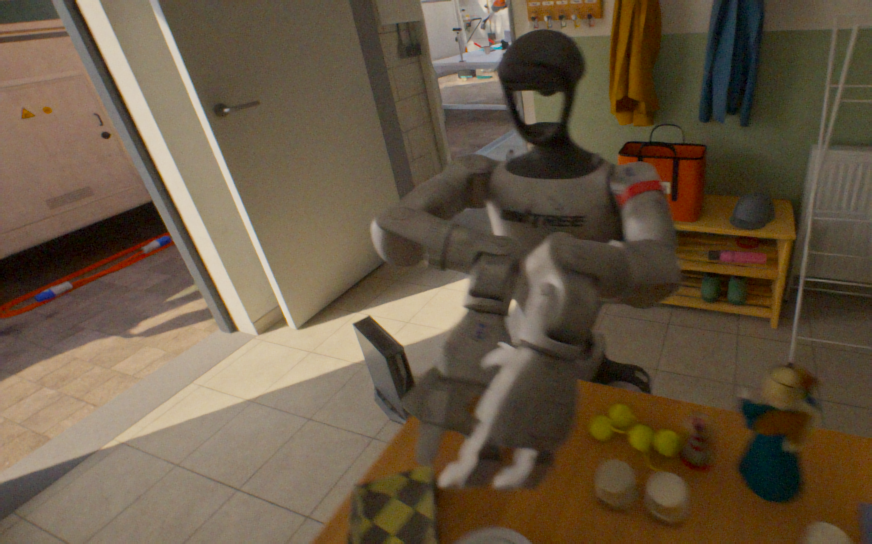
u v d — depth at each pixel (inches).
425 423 20.75
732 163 83.27
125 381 78.24
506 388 15.51
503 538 17.60
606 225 27.89
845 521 19.12
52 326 93.73
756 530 19.07
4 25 92.63
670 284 20.76
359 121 97.44
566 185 27.43
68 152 103.78
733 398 67.76
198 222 76.88
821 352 74.79
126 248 124.23
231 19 71.19
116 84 67.74
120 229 135.76
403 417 67.49
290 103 82.10
